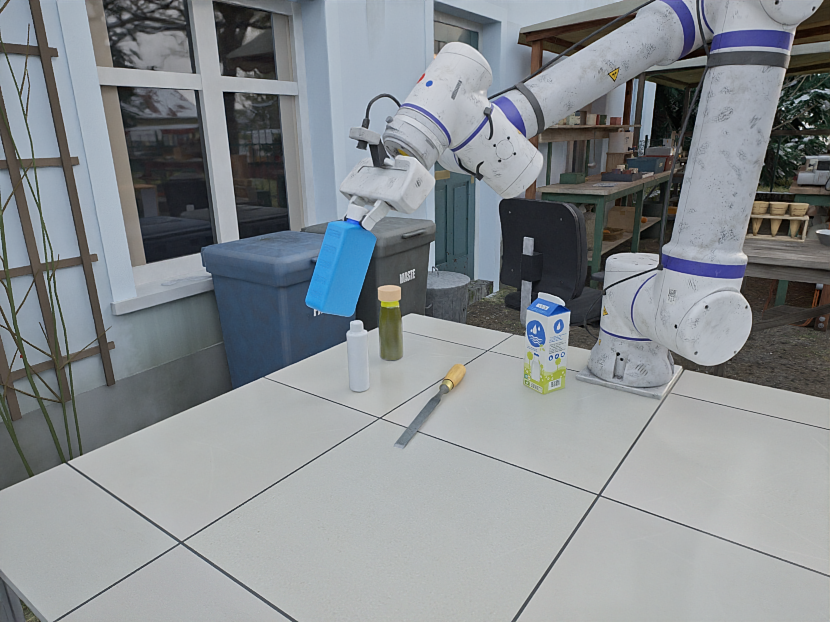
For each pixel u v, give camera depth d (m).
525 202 2.502
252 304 2.176
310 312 2.200
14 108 1.727
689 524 0.879
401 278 2.669
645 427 1.165
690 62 6.674
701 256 1.083
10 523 0.913
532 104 1.065
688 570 0.788
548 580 0.775
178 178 2.407
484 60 0.896
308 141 2.945
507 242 2.708
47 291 1.888
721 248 1.081
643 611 0.723
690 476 0.999
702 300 1.084
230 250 2.162
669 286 1.135
